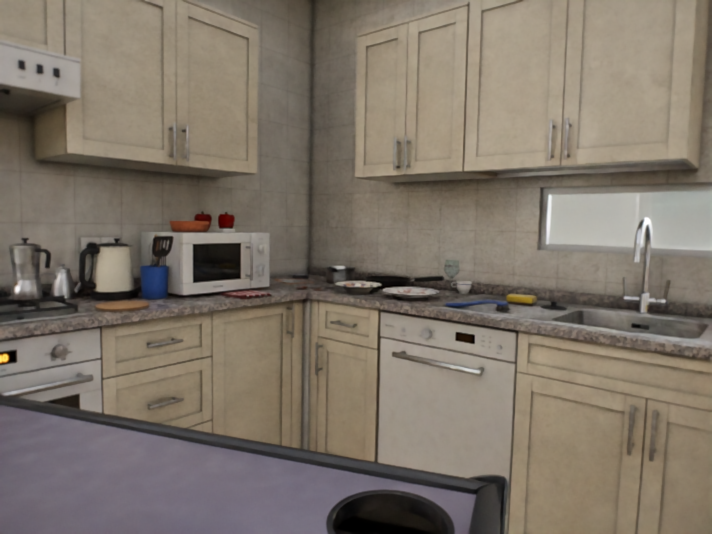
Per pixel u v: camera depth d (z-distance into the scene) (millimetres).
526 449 1722
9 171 1935
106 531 258
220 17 2220
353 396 2233
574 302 2158
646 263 1889
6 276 1950
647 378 1480
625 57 1715
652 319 1851
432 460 1980
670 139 1635
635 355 1491
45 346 1538
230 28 2264
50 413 412
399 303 2060
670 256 1935
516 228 2327
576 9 1801
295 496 296
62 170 2079
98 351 1662
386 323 2090
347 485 309
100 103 1866
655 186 1982
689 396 1406
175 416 1906
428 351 1969
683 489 1432
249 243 2306
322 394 2346
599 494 1581
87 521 266
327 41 3026
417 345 2001
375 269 2872
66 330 1554
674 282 1930
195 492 298
